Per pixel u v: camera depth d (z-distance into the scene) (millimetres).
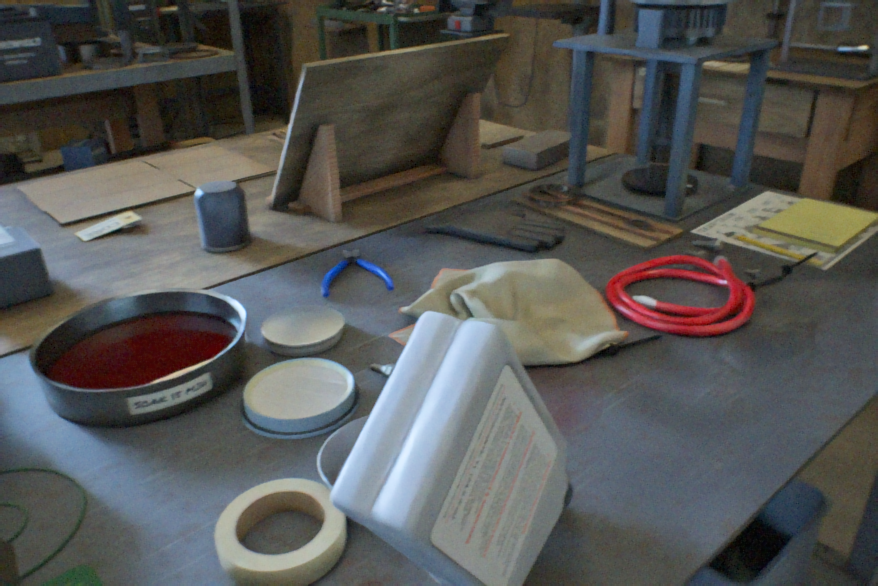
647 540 610
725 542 608
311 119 1212
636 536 615
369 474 419
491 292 946
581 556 596
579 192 1316
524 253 1145
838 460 1986
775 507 1451
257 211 1341
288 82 5566
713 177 1443
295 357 882
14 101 2329
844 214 1240
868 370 831
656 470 688
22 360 890
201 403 795
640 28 1222
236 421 770
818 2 2645
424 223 1270
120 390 738
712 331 899
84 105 2947
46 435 755
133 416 759
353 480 419
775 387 805
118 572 592
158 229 1271
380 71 1222
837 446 2039
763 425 745
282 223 1284
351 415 772
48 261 1157
